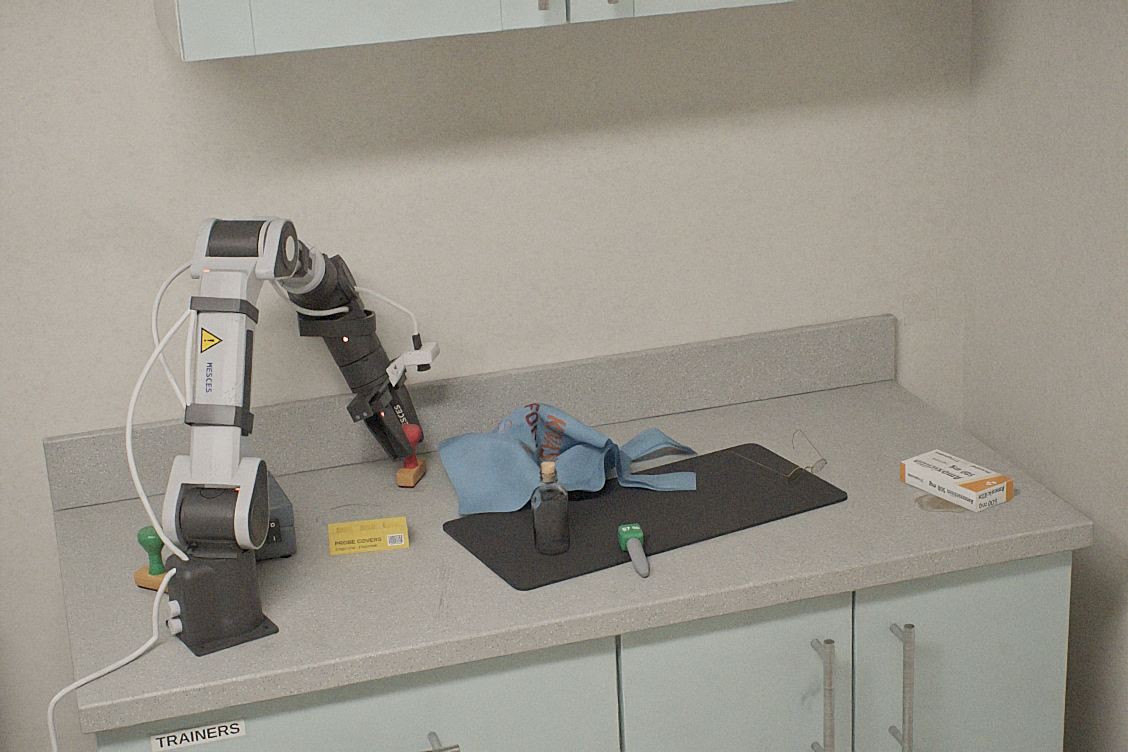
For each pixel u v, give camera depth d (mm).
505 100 2279
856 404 2461
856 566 2021
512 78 2273
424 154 2271
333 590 2023
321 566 2080
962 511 2133
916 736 2143
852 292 2499
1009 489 2150
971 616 2113
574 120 2312
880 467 2262
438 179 2286
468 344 2364
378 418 2253
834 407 2454
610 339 2418
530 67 2275
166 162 2185
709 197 2396
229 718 1886
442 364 2362
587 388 2411
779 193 2423
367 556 2099
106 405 2254
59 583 2307
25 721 2350
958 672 2132
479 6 1947
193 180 2200
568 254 2365
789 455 2311
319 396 2328
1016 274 2407
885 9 2385
